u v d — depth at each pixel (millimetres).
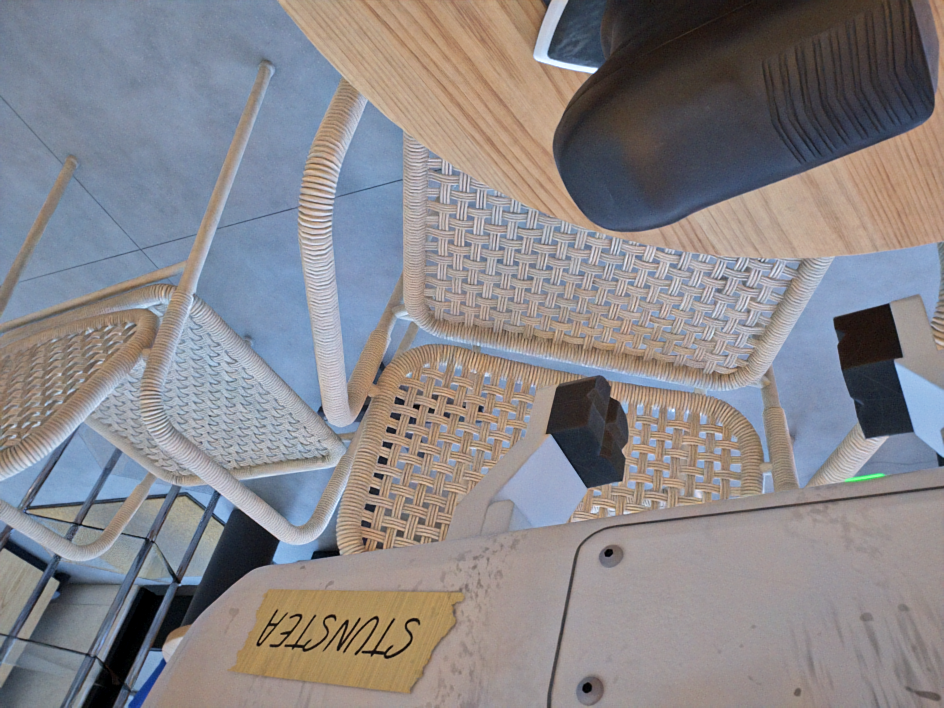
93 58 1336
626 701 92
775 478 908
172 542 2985
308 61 1263
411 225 895
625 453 968
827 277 1406
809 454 1820
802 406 1692
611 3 310
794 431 1764
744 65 233
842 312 1463
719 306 923
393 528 900
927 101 232
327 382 797
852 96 232
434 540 2551
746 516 103
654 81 247
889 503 93
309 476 2371
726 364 994
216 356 1200
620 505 931
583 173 269
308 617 132
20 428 909
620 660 96
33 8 1281
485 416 979
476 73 414
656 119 250
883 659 80
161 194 1560
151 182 1540
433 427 964
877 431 132
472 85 420
